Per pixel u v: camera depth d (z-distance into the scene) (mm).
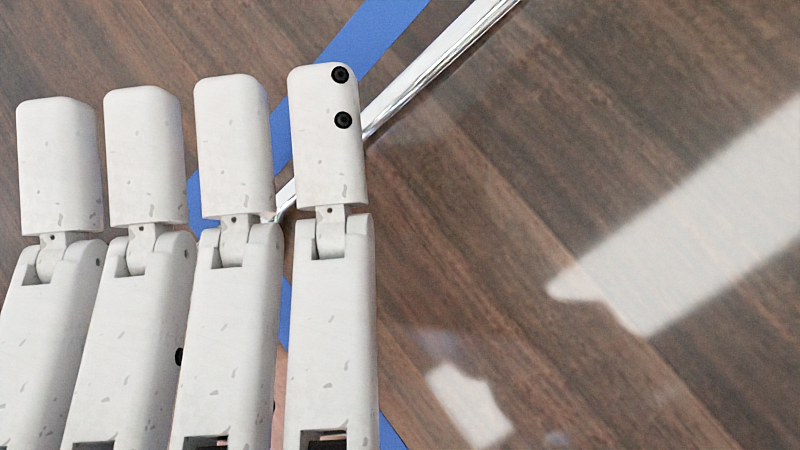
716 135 132
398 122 166
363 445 83
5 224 245
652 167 138
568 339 149
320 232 103
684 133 135
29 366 96
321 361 90
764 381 131
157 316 99
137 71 207
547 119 148
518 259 153
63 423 98
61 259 108
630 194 141
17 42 234
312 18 175
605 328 145
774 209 128
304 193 102
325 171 102
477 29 148
